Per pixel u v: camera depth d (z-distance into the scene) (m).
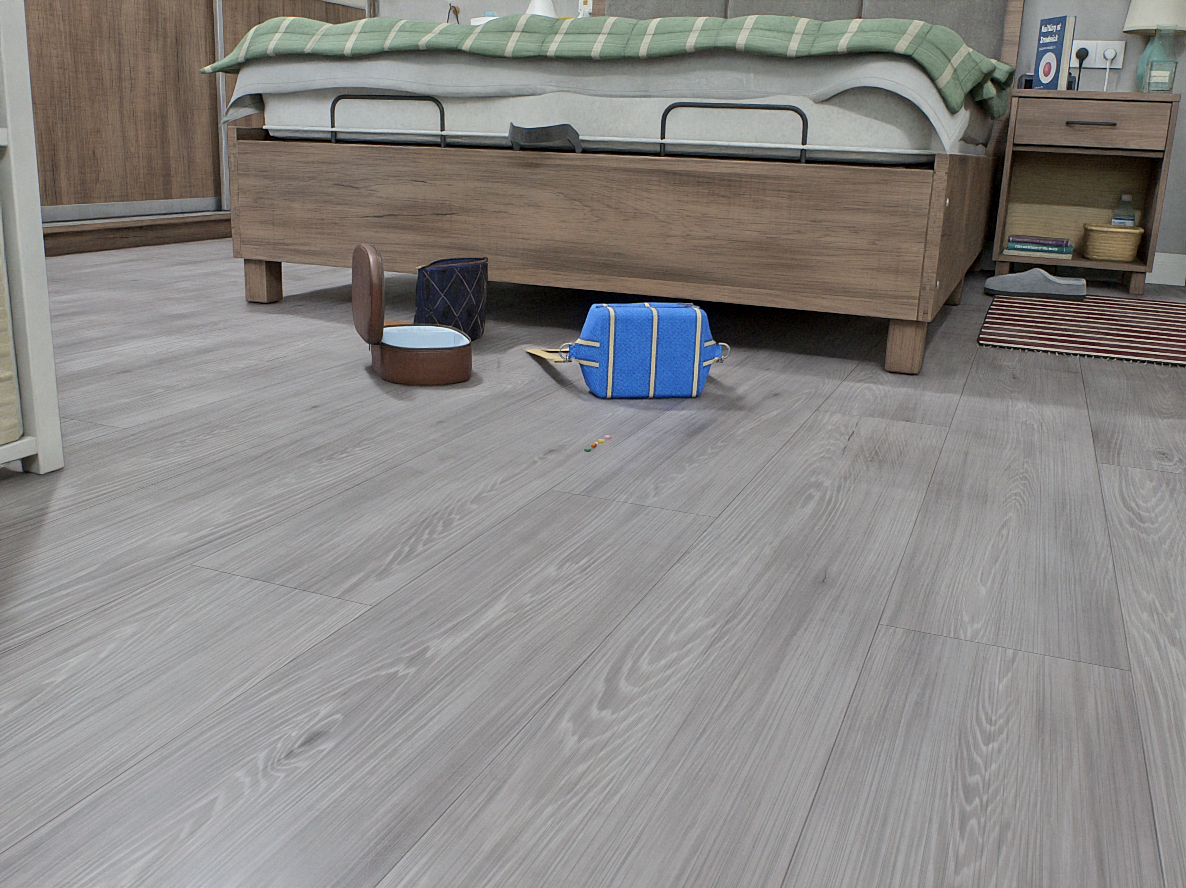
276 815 0.609
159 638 0.815
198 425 1.400
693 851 0.593
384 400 1.569
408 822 0.609
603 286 2.045
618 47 1.916
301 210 2.263
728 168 1.904
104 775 0.639
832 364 1.961
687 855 0.590
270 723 0.705
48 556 0.959
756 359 1.978
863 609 0.917
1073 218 3.548
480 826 0.608
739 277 1.942
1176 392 1.842
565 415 1.524
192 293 2.504
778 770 0.674
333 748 0.679
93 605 0.865
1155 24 3.208
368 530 1.055
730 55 1.876
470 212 2.115
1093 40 3.453
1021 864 0.591
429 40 2.040
